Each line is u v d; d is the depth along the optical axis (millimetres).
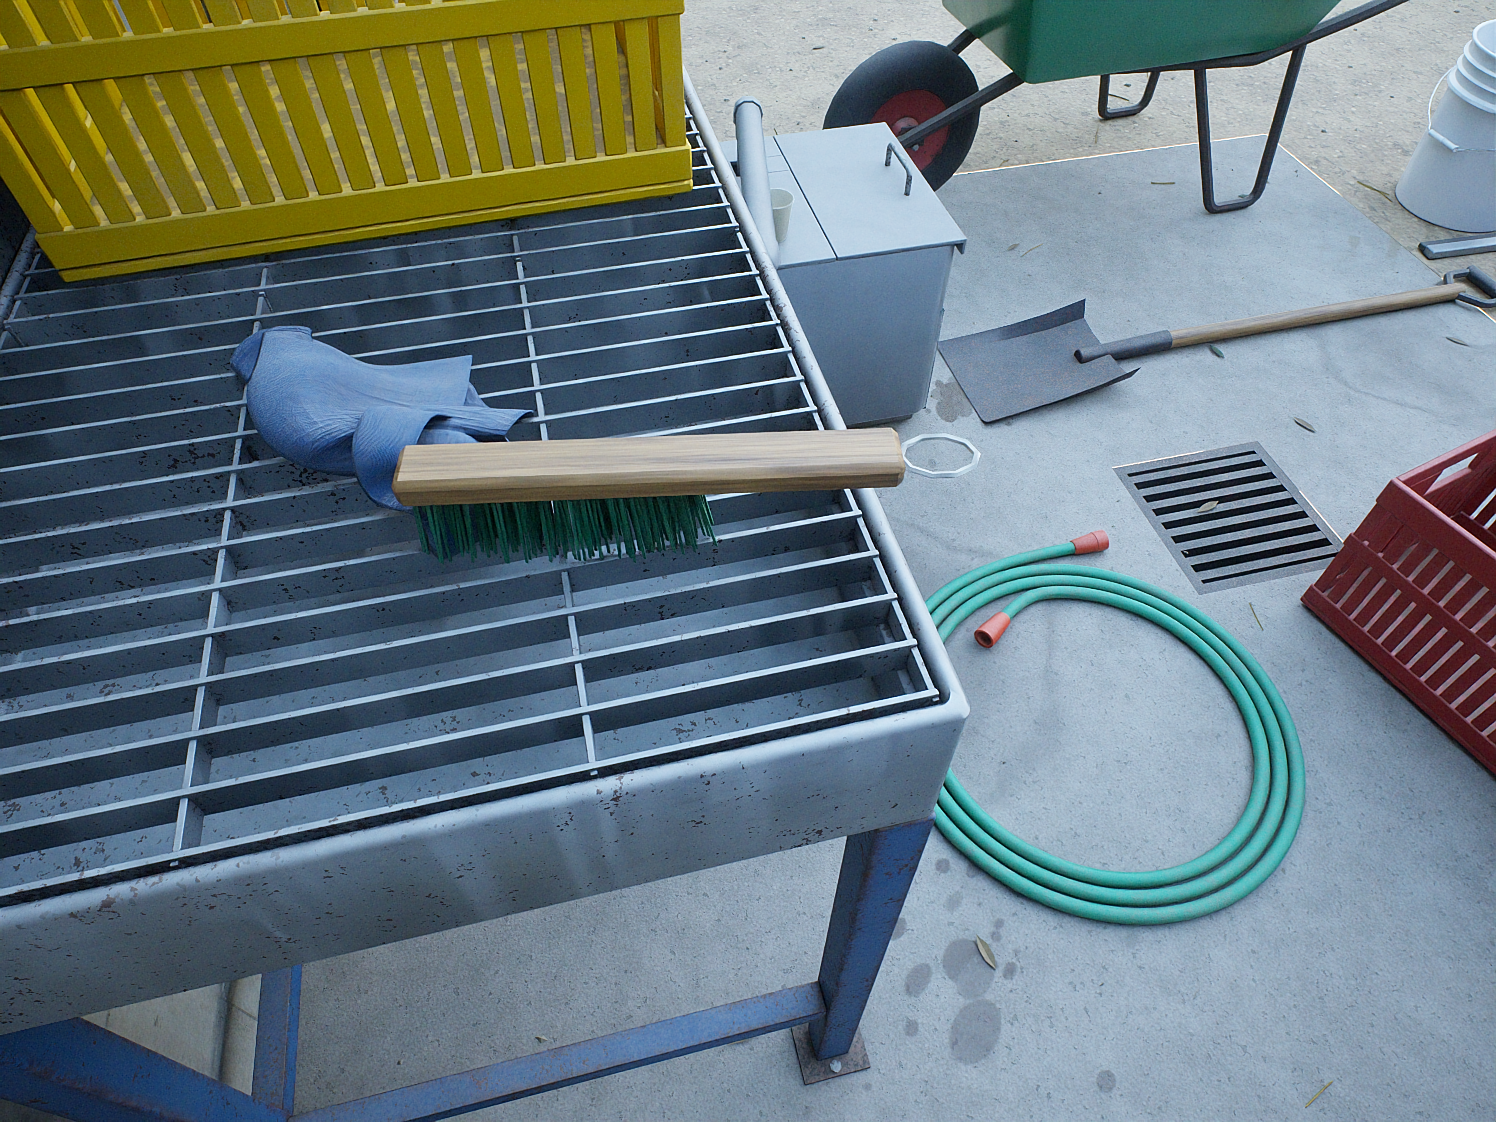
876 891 673
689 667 647
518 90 708
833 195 1576
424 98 896
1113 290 2070
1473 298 2006
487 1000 1143
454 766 600
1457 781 1323
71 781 489
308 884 459
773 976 1160
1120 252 2164
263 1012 938
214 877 437
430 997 1146
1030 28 1790
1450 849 1260
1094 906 1194
